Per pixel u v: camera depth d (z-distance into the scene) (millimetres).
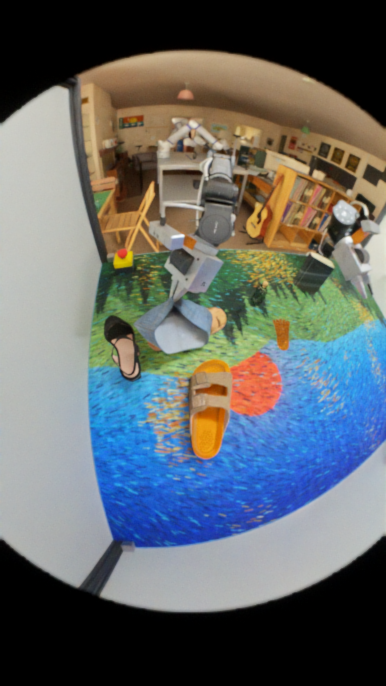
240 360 539
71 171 316
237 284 689
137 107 2678
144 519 295
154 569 152
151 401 464
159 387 484
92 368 492
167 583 106
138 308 604
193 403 406
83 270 508
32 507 106
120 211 2587
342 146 1903
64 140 216
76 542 132
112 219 1575
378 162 1255
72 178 334
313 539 149
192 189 2702
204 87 1226
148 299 624
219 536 275
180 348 482
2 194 117
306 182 1392
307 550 123
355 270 312
